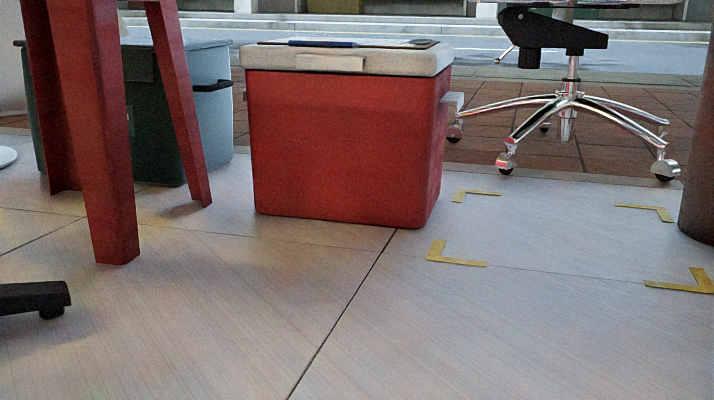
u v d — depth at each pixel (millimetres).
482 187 1489
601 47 1677
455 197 1402
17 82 2230
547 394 700
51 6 949
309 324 844
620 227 1235
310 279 981
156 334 813
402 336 817
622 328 846
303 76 1154
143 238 1138
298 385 710
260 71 1172
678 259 1083
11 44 2202
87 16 942
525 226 1233
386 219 1202
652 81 3642
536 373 740
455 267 1034
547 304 911
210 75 1515
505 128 2201
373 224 1213
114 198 1000
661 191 1477
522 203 1374
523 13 1654
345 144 1175
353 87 1137
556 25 1673
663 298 935
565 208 1345
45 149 1325
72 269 1004
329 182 1208
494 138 2033
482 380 725
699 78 3834
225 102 1599
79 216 1249
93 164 991
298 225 1217
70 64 963
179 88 1203
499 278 995
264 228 1198
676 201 1404
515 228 1221
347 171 1191
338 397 689
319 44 1147
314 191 1222
